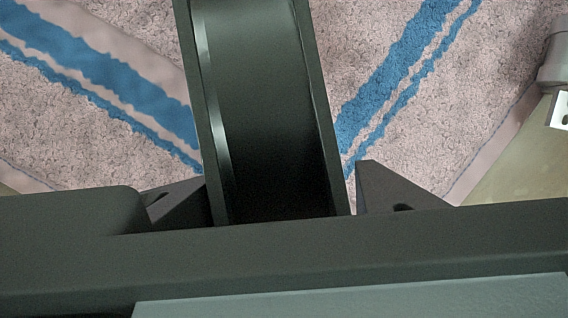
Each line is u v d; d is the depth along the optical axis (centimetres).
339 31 20.0
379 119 21.1
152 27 20.3
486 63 21.0
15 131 20.6
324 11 19.8
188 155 21.0
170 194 8.0
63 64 20.3
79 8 20.1
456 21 20.7
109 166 20.9
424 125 21.2
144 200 8.3
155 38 20.3
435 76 21.0
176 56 20.5
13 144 20.7
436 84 21.0
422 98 21.1
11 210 5.4
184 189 8.4
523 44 21.0
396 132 21.2
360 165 9.6
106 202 5.2
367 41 20.2
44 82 20.4
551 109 19.9
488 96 21.2
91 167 20.9
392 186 8.8
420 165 21.5
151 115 20.7
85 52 20.3
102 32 20.2
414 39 20.7
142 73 20.5
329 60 20.5
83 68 20.4
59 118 20.6
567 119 19.8
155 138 20.9
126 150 20.9
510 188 22.2
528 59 21.1
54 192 5.5
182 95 20.7
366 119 21.1
